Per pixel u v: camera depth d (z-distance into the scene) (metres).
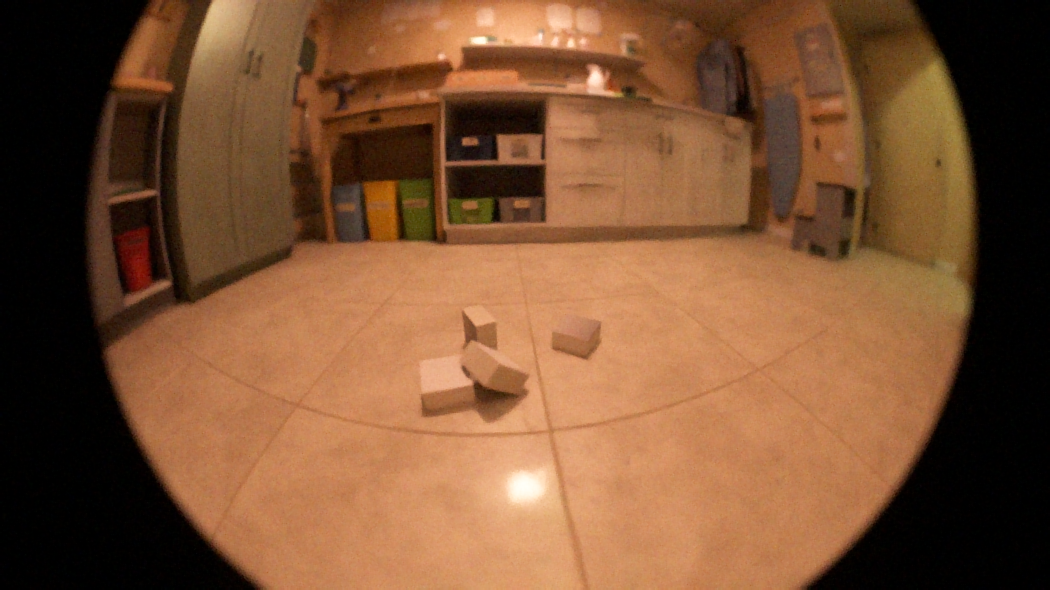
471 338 0.517
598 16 1.780
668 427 0.299
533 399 0.391
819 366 0.296
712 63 1.690
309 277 0.873
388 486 0.197
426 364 0.409
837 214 0.849
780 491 0.116
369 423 0.295
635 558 0.113
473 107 1.563
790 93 1.287
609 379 0.431
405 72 1.695
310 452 0.201
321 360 0.414
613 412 0.350
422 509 0.177
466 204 1.464
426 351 0.512
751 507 0.119
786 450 0.172
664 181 1.505
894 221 0.757
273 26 0.630
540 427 0.330
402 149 1.859
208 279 0.526
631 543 0.134
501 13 1.707
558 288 0.877
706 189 1.558
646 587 0.072
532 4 1.711
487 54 1.718
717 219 1.604
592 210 1.500
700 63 1.812
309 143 1.492
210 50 0.311
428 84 1.778
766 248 1.291
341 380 0.374
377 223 1.532
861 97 1.643
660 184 1.506
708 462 0.216
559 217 1.480
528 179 2.009
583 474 0.243
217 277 0.583
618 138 1.424
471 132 1.891
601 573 0.102
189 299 0.407
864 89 0.833
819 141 1.114
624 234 1.622
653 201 1.522
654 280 0.916
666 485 0.202
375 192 1.482
